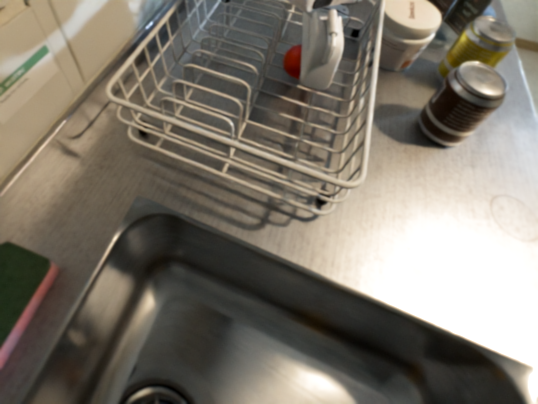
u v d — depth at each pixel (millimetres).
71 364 359
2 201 374
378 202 428
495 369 326
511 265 383
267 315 489
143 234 431
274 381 446
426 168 463
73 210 409
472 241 400
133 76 560
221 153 443
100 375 431
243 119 481
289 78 569
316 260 380
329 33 382
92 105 485
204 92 542
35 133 411
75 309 343
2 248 350
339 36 400
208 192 429
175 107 471
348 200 428
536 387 313
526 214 424
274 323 484
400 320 354
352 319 406
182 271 523
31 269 338
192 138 483
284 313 484
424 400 427
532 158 479
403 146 485
